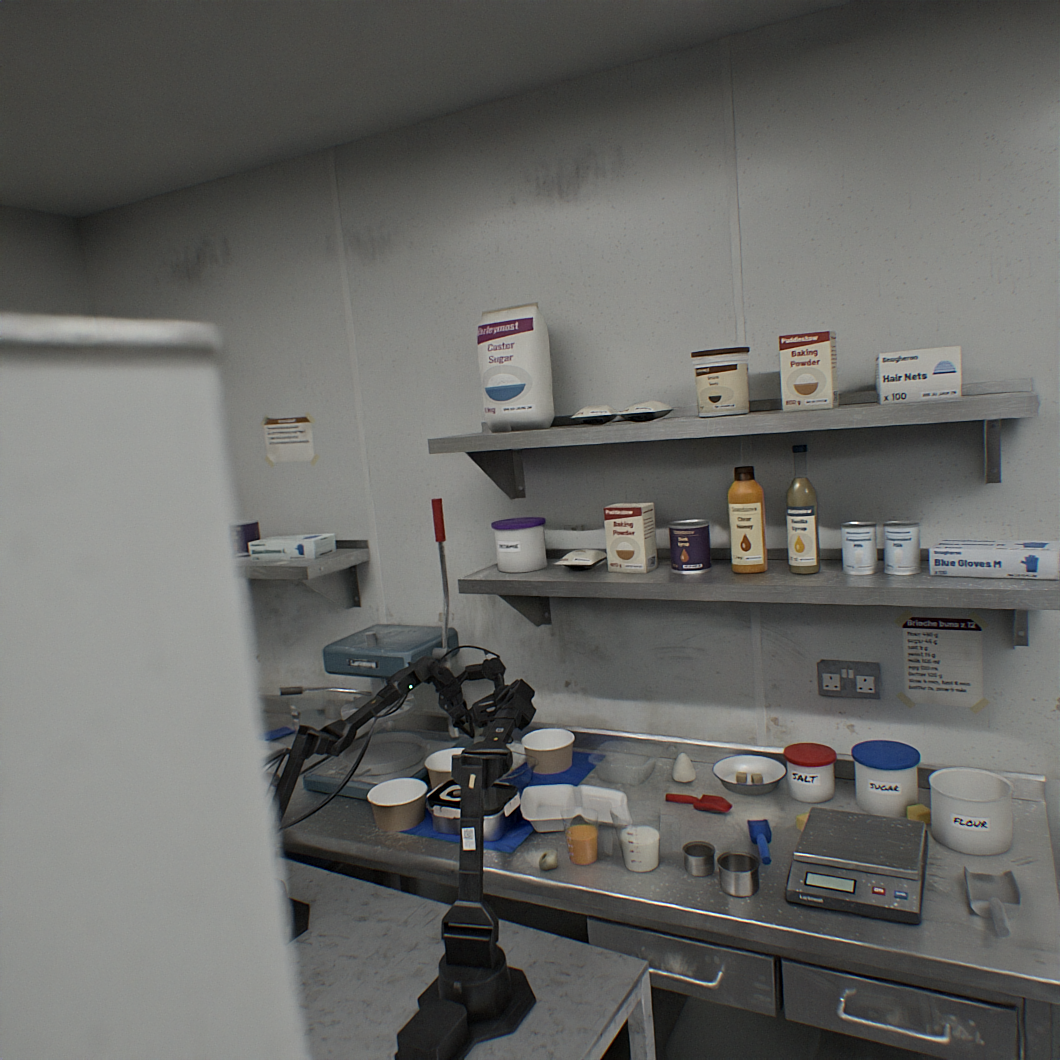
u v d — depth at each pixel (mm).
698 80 2140
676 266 2238
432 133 2500
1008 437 1954
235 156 2679
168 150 2567
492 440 2225
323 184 2703
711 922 1711
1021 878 1733
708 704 2388
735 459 2246
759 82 2076
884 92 1959
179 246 3023
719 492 2280
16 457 315
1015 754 2052
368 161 2614
